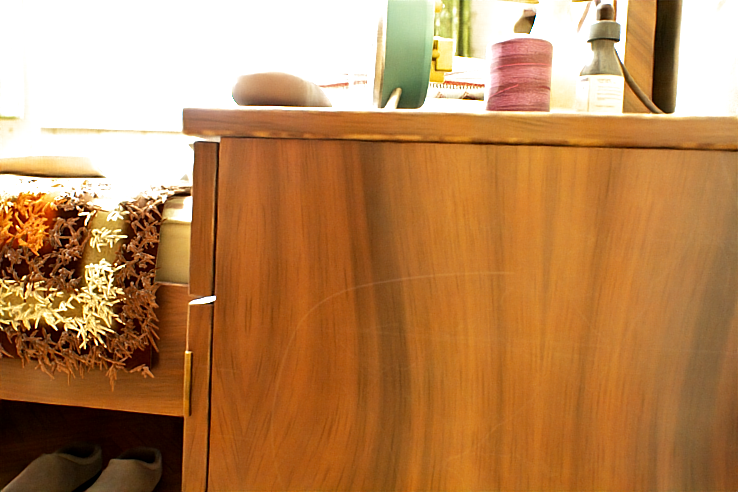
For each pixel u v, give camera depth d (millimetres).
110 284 937
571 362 440
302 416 473
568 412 442
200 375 487
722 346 424
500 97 543
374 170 458
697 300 426
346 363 466
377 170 457
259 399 478
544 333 442
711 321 425
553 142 434
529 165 440
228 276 478
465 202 448
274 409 476
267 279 474
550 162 438
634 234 431
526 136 436
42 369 957
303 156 466
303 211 467
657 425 432
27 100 3989
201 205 482
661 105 863
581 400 440
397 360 460
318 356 469
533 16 2990
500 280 446
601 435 439
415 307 456
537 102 539
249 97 509
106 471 1119
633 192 430
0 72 3730
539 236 441
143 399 956
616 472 438
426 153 451
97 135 3922
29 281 956
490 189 445
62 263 954
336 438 469
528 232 442
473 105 1017
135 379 957
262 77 506
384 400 462
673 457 432
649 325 431
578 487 442
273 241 472
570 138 431
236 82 515
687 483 431
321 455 471
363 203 460
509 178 443
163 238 968
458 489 456
